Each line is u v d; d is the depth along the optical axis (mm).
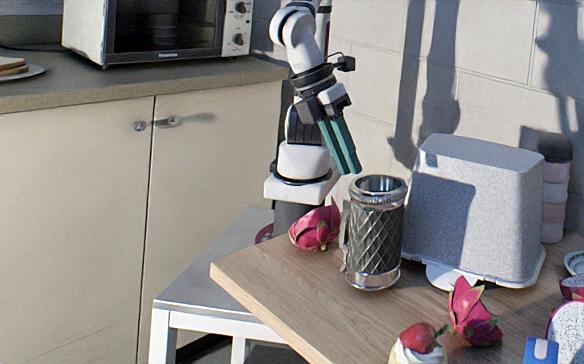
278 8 1827
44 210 1239
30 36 1634
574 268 981
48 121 1224
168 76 1438
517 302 878
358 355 725
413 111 1445
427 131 1414
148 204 1424
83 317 1332
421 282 905
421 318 814
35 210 1225
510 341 784
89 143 1295
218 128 1553
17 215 1199
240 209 1642
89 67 1445
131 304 1420
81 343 1335
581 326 743
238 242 1172
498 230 907
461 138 1076
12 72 1261
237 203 1632
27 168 1203
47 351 1278
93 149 1304
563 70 1177
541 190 1008
